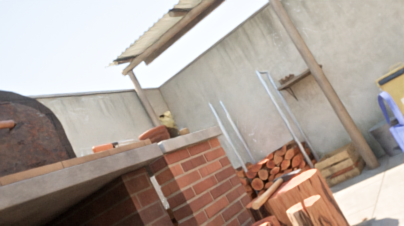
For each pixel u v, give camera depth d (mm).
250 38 4180
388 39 3504
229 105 4395
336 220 1771
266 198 1770
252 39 4169
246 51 4220
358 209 2259
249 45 4194
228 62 4344
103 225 1817
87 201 1855
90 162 1457
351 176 3303
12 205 1143
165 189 1899
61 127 1600
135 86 4385
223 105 4318
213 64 4442
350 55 3683
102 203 1805
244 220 2150
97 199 1819
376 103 3612
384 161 3275
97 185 1653
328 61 3792
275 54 4057
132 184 1756
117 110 4044
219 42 4365
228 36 4310
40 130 1503
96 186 1667
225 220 2009
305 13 3855
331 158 3372
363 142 3217
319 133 3910
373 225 1854
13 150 1370
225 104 4420
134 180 1779
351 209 2341
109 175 1559
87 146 3468
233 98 4359
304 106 3958
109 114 3916
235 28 4238
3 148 1345
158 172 1916
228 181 2227
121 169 1572
